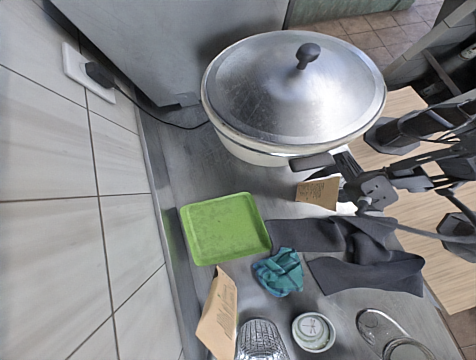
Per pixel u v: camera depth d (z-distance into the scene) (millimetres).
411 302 338
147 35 250
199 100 465
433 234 121
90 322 153
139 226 262
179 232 366
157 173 358
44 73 191
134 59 286
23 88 164
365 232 343
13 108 150
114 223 216
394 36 1496
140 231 260
